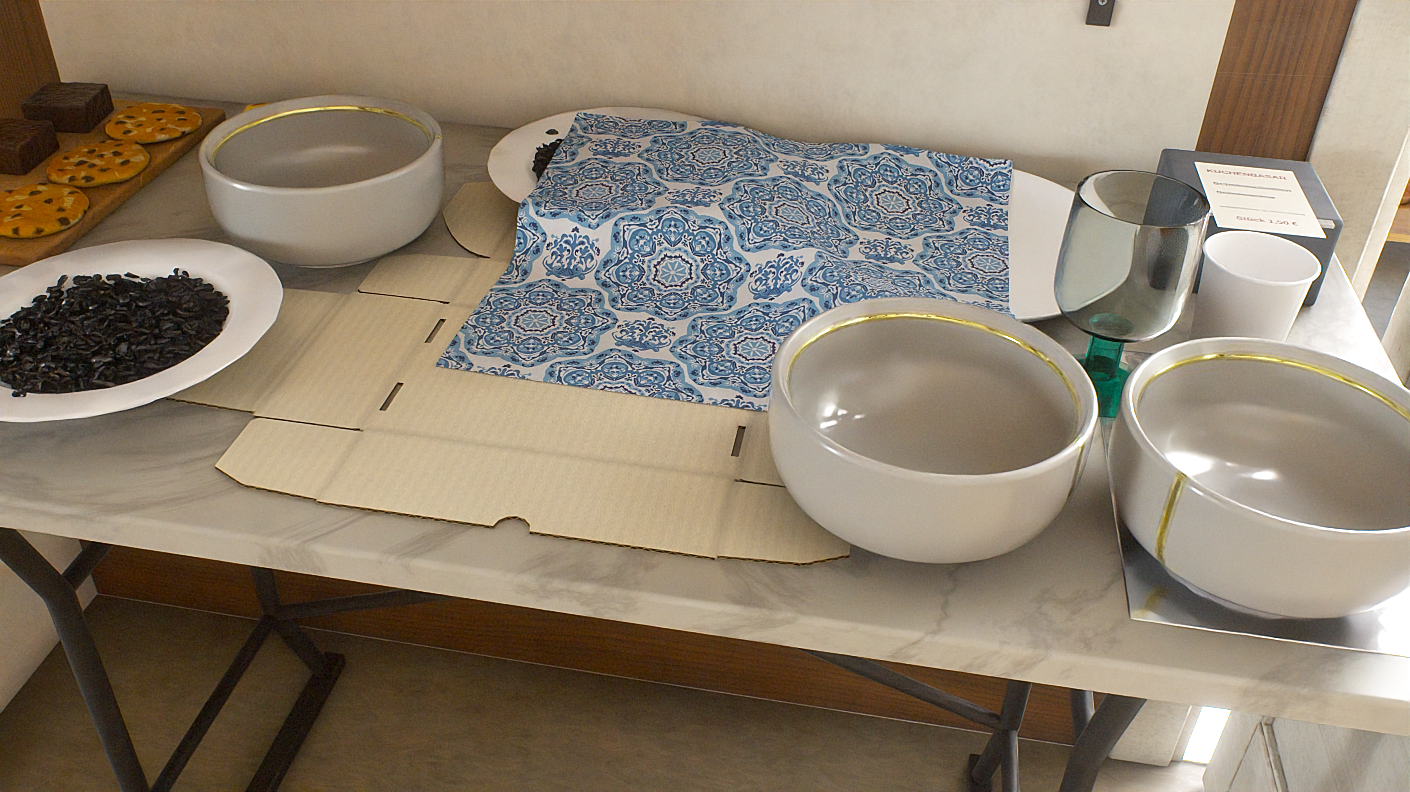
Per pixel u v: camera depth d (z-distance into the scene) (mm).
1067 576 696
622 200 967
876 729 1558
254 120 1004
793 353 733
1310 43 1017
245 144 1002
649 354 864
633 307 915
